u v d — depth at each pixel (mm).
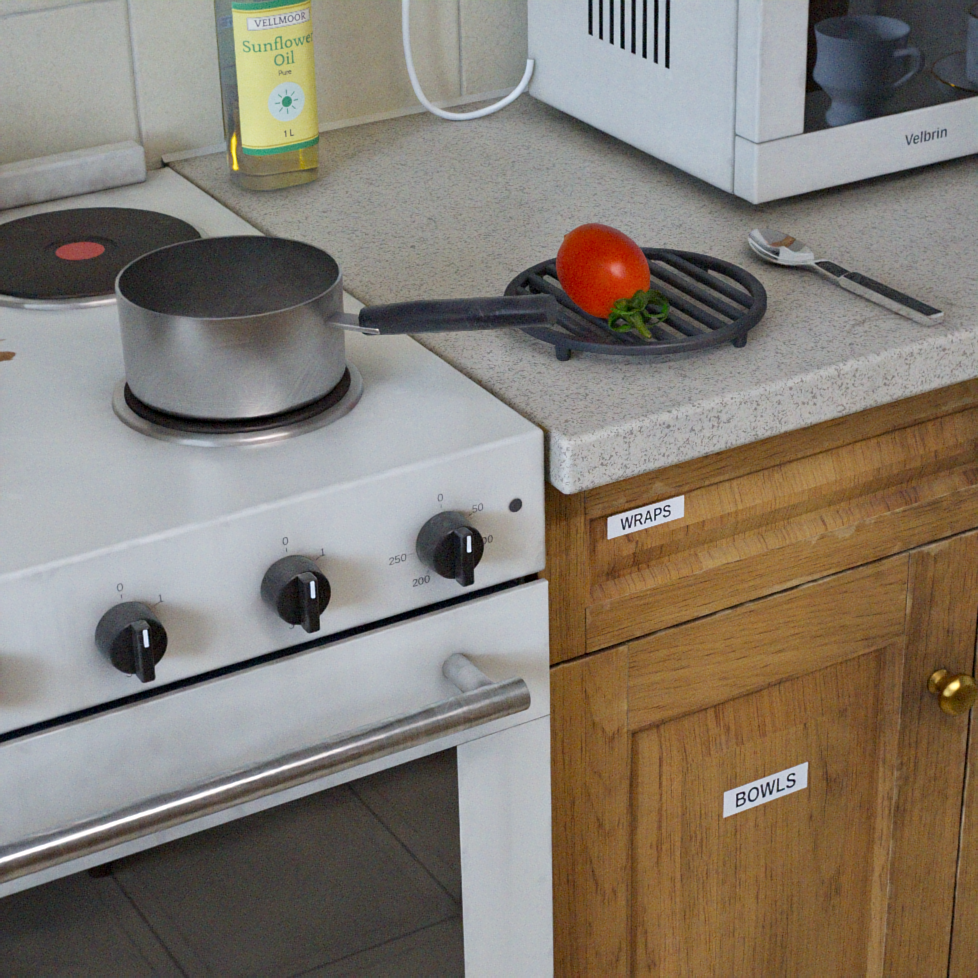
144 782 1367
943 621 1719
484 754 1495
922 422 1636
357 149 1923
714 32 1729
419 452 1400
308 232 1751
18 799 1327
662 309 1528
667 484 1528
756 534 1598
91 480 1376
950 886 1847
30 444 1422
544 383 1495
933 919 1852
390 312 1407
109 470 1387
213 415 1416
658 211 1775
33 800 1332
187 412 1419
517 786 1521
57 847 1280
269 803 1421
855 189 1810
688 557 1573
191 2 1867
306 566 1353
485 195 1816
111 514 1336
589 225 1526
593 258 1506
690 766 1644
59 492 1363
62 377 1511
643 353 1503
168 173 1867
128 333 1426
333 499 1364
